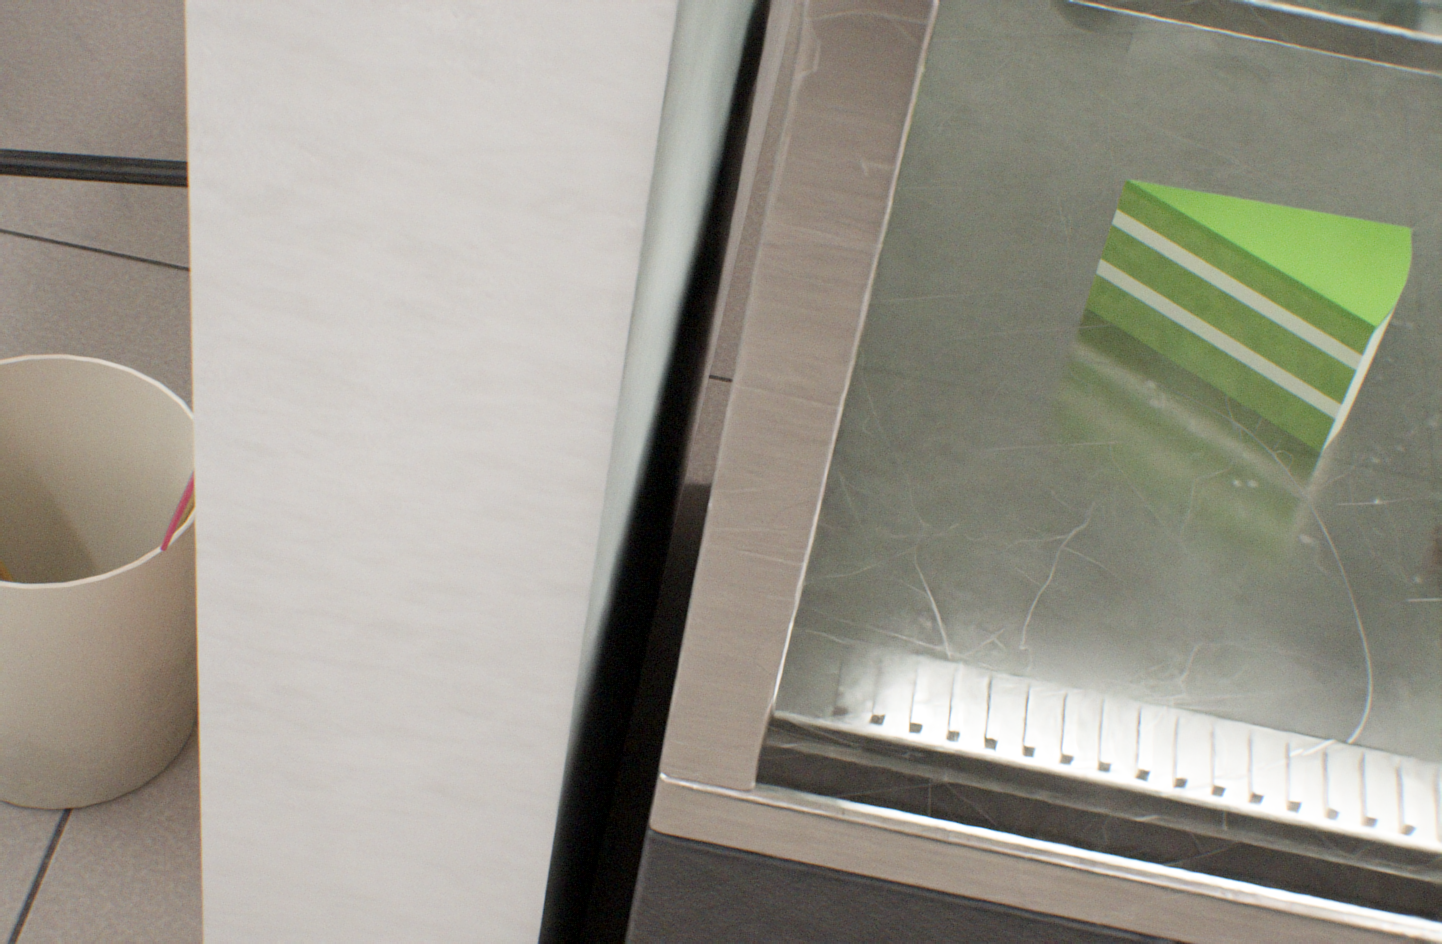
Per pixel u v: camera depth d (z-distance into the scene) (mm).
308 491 736
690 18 662
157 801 1419
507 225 653
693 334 1214
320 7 614
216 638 789
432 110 631
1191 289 916
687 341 1149
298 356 698
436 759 815
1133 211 915
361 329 687
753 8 1119
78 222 1744
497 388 695
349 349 693
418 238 661
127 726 1370
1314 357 895
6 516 1434
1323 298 879
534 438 706
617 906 1412
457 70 621
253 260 675
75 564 1477
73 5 1912
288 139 645
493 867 852
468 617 764
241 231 669
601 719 1046
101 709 1345
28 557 1463
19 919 1354
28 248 1719
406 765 820
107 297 1697
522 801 824
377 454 720
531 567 744
